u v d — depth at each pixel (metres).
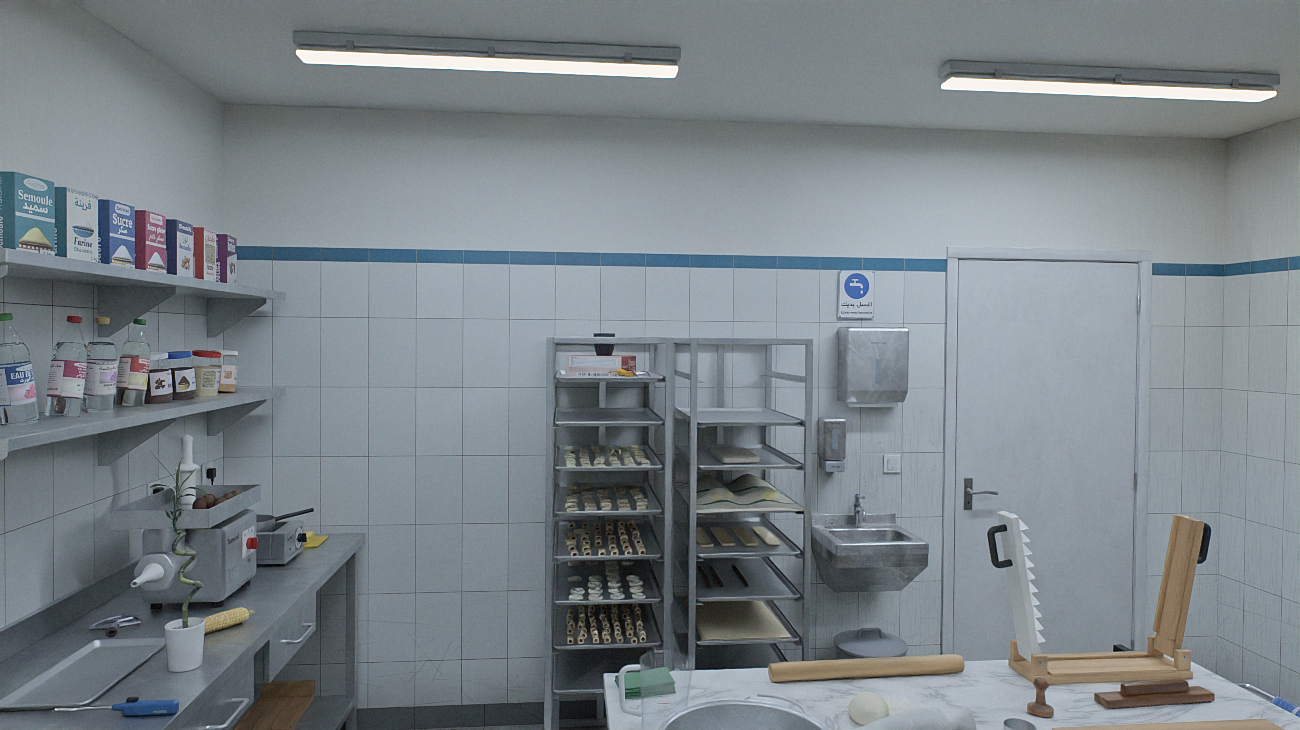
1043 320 3.822
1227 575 3.878
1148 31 2.556
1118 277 3.856
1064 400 3.839
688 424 3.657
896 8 2.395
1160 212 3.870
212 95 3.320
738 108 3.447
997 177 3.785
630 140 3.609
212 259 2.948
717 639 3.081
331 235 3.486
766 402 3.651
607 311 3.611
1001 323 3.801
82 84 2.438
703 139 3.642
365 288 3.504
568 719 3.605
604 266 3.607
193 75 3.066
